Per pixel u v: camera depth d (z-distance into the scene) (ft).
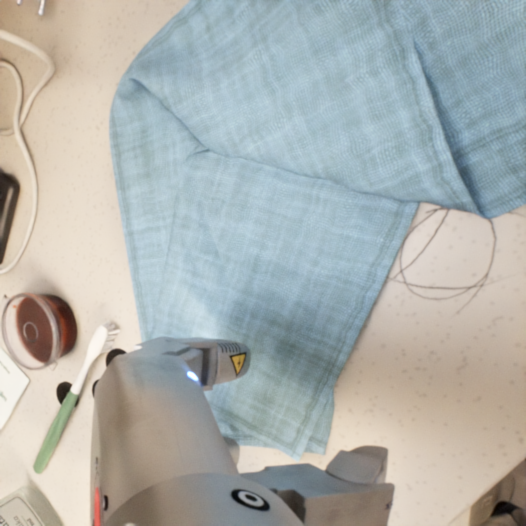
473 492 0.740
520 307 0.651
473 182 0.645
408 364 0.754
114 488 0.410
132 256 1.036
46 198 1.161
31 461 1.472
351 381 0.815
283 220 0.808
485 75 0.595
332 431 0.857
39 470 1.419
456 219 0.672
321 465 0.885
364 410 0.813
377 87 0.639
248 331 0.900
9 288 1.335
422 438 0.767
